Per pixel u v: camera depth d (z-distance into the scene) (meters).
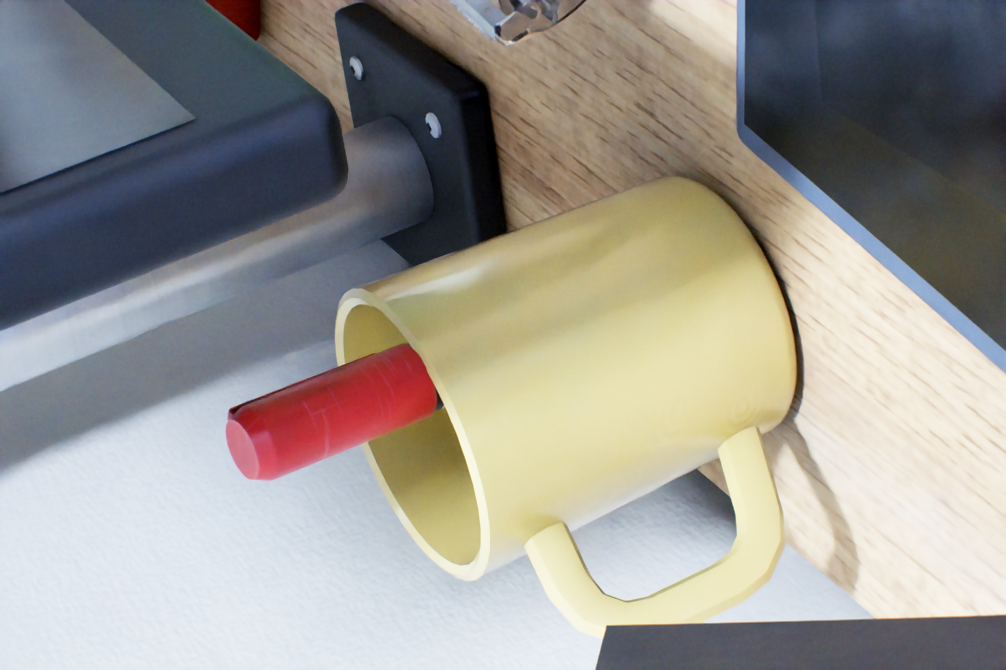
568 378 0.592
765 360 0.616
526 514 0.595
